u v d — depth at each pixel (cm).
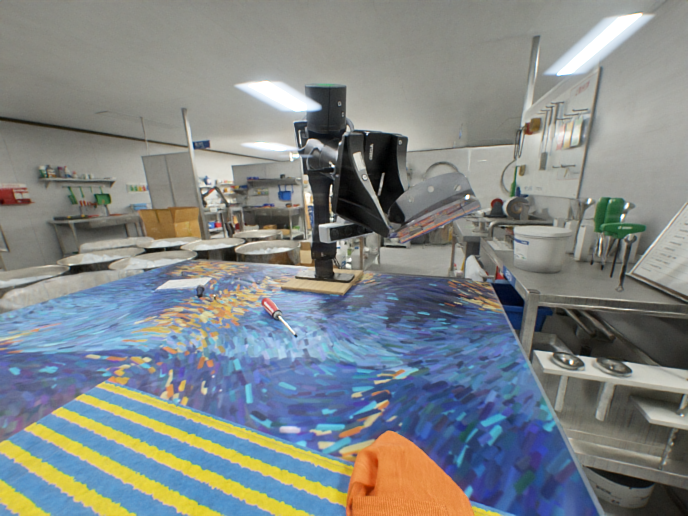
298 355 50.3
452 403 38.0
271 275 98.7
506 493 26.7
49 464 30.9
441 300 72.2
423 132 631.9
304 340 55.3
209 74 282.9
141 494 27.5
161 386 43.4
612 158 118.5
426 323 60.4
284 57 252.6
